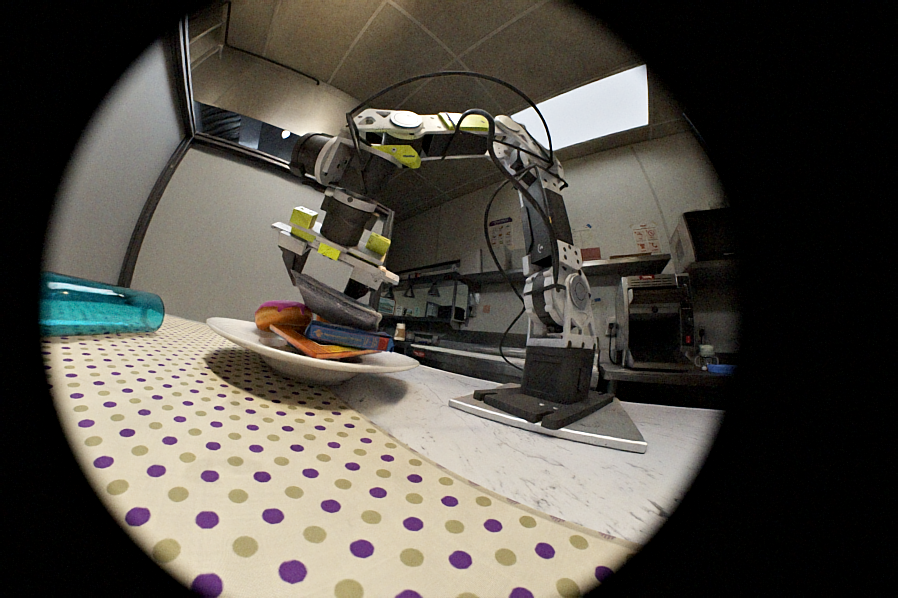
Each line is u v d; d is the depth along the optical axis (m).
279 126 0.914
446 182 2.242
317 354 0.208
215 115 0.884
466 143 0.257
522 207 0.278
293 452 0.092
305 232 0.267
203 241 0.449
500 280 1.759
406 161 0.203
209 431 0.077
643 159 0.698
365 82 1.077
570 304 0.192
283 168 0.575
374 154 0.197
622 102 0.517
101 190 0.134
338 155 0.215
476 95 1.044
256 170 0.534
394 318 2.608
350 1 0.431
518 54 0.608
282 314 0.283
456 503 0.066
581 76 0.542
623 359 0.598
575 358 0.175
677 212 0.542
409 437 0.142
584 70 0.493
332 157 0.209
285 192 0.606
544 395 0.196
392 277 0.301
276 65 0.804
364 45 0.752
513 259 1.520
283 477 0.068
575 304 0.191
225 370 0.184
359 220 0.247
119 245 0.240
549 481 0.072
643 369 0.487
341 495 0.067
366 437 0.131
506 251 1.606
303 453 0.094
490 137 0.107
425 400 0.249
